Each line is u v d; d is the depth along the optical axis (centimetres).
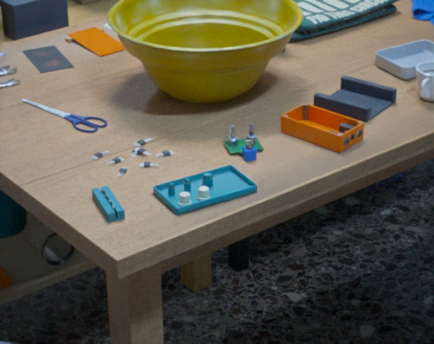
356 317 265.8
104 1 236.5
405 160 183.9
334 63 200.4
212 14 198.9
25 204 161.8
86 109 184.4
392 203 313.3
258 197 157.6
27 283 244.0
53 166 166.9
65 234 154.0
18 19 214.7
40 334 261.2
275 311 268.3
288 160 167.8
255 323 264.1
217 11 199.4
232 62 174.9
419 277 280.5
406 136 174.4
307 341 257.8
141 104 185.9
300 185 161.0
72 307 270.6
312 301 271.8
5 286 242.4
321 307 269.6
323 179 163.4
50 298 274.1
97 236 149.2
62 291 276.7
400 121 179.2
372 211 309.5
